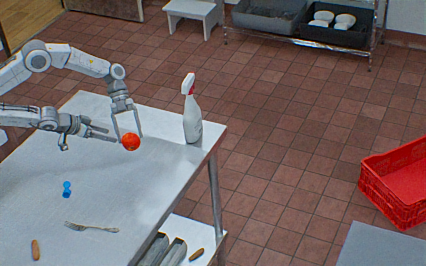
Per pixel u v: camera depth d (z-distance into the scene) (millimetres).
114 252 1825
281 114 3787
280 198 3192
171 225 2751
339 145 3500
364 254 2833
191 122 2159
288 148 3519
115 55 4555
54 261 1813
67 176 2127
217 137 2240
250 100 3937
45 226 1936
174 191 2021
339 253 2860
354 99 3855
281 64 4263
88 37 4828
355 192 3180
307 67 4205
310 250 2891
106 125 2353
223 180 3341
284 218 3074
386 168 3210
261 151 3513
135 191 2037
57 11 5275
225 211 3148
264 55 4378
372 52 3991
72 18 5135
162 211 1950
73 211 1982
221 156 3507
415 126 3583
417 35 4220
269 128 3682
